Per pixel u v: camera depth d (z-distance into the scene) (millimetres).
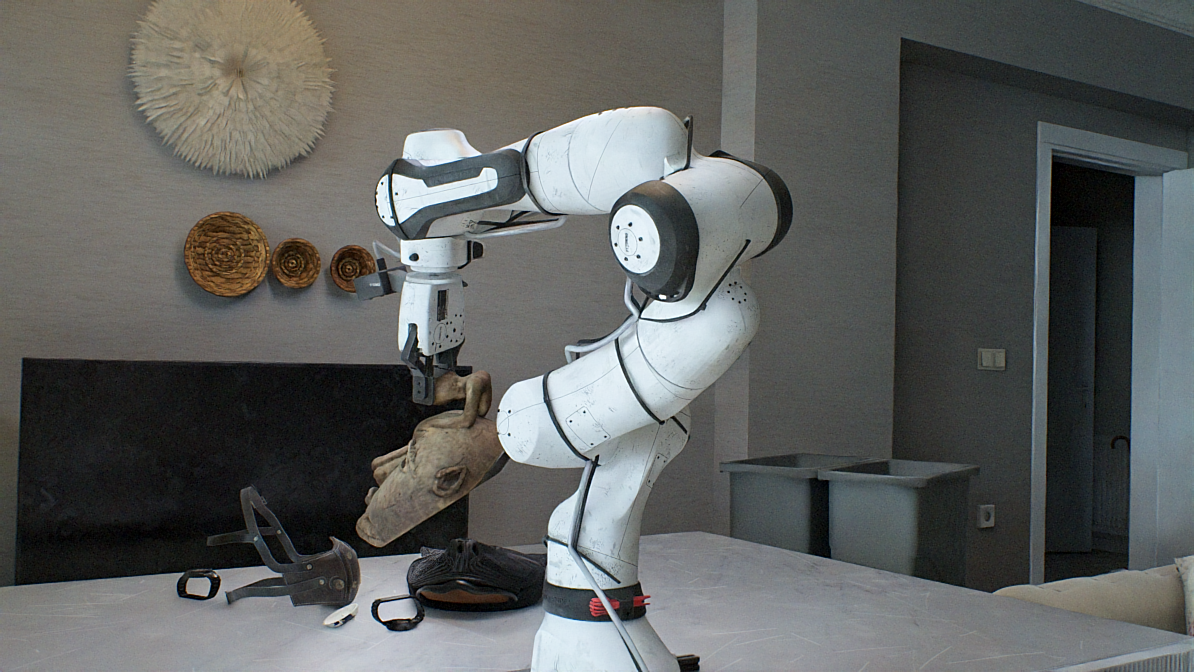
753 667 1691
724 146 3755
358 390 2894
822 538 3072
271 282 2957
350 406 2882
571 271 3453
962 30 4180
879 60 3945
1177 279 5207
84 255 2714
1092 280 7395
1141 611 2697
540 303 3394
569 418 1342
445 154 1518
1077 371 7368
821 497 3062
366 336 3097
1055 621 2049
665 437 1433
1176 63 4936
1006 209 4642
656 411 1312
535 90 3386
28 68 2650
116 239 2753
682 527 3679
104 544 2567
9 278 2627
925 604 2168
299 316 2997
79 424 2540
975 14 4220
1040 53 4427
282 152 2930
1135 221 5435
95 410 2558
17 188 2637
